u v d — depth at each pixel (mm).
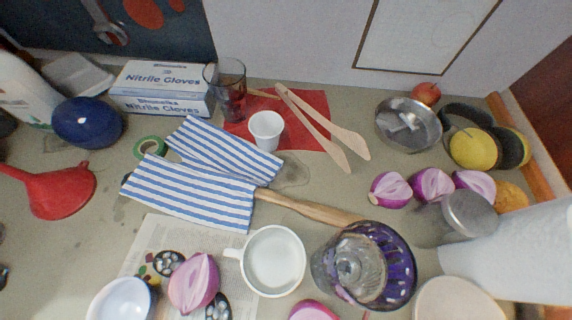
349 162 471
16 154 457
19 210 399
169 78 491
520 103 512
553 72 452
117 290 310
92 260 362
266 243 376
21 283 343
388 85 581
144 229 388
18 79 366
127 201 414
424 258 379
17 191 417
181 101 468
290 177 447
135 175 416
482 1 392
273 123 457
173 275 302
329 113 537
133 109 502
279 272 354
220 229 389
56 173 387
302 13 445
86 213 400
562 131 427
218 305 324
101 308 293
